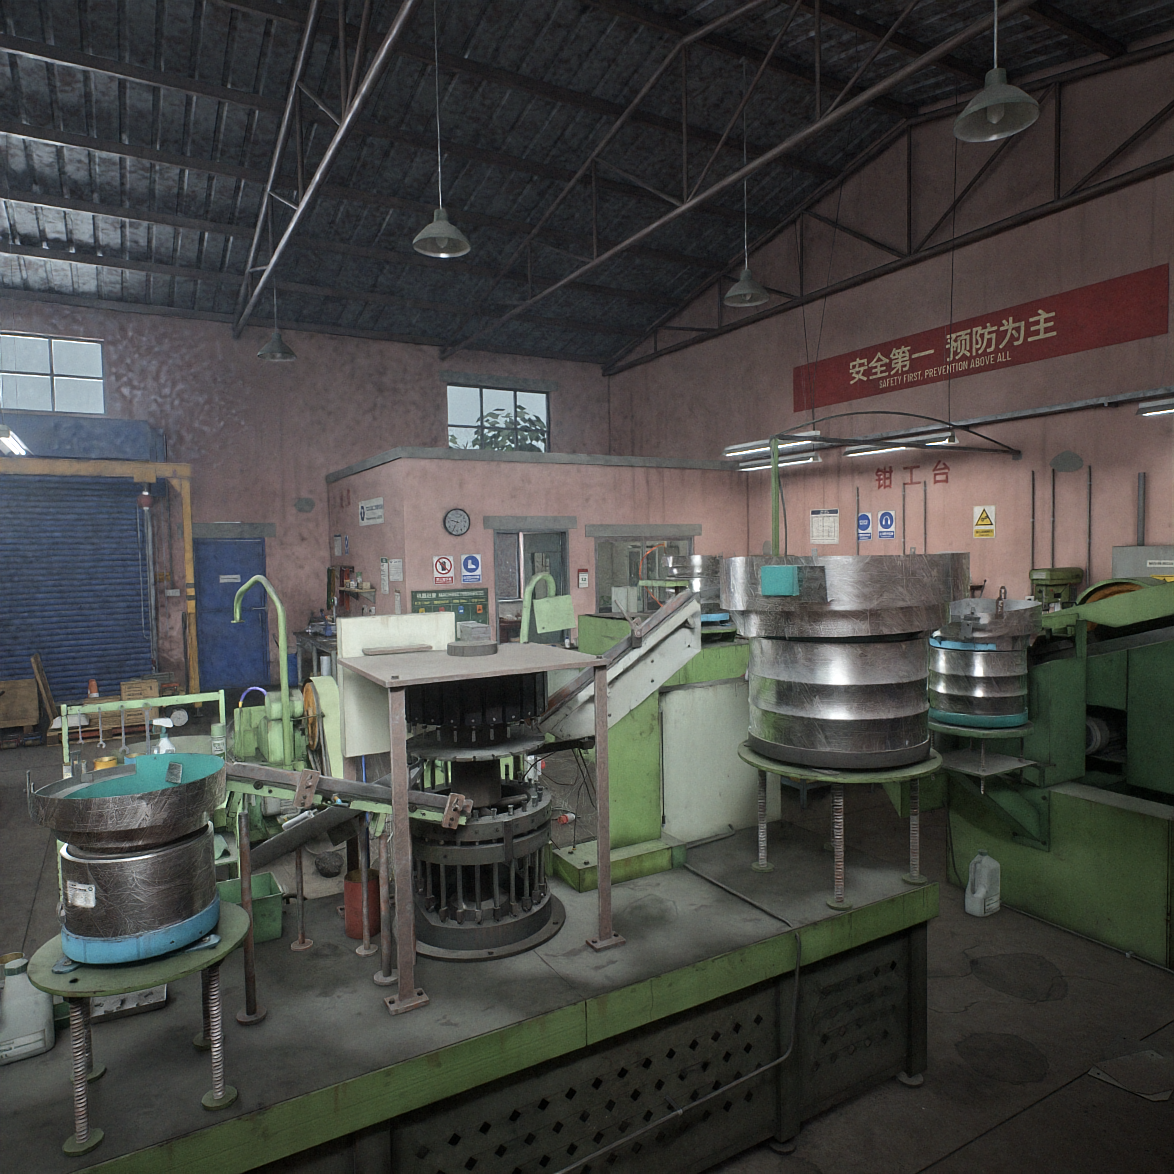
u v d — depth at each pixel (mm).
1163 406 5884
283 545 11415
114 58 6669
